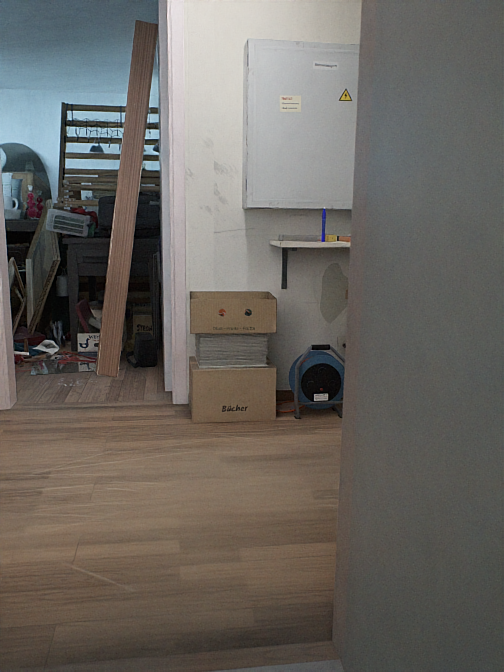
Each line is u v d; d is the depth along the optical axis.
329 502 2.013
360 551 1.023
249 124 2.681
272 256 2.973
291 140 2.721
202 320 2.678
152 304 4.209
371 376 0.955
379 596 0.941
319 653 1.313
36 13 4.297
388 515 0.898
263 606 1.469
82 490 2.076
